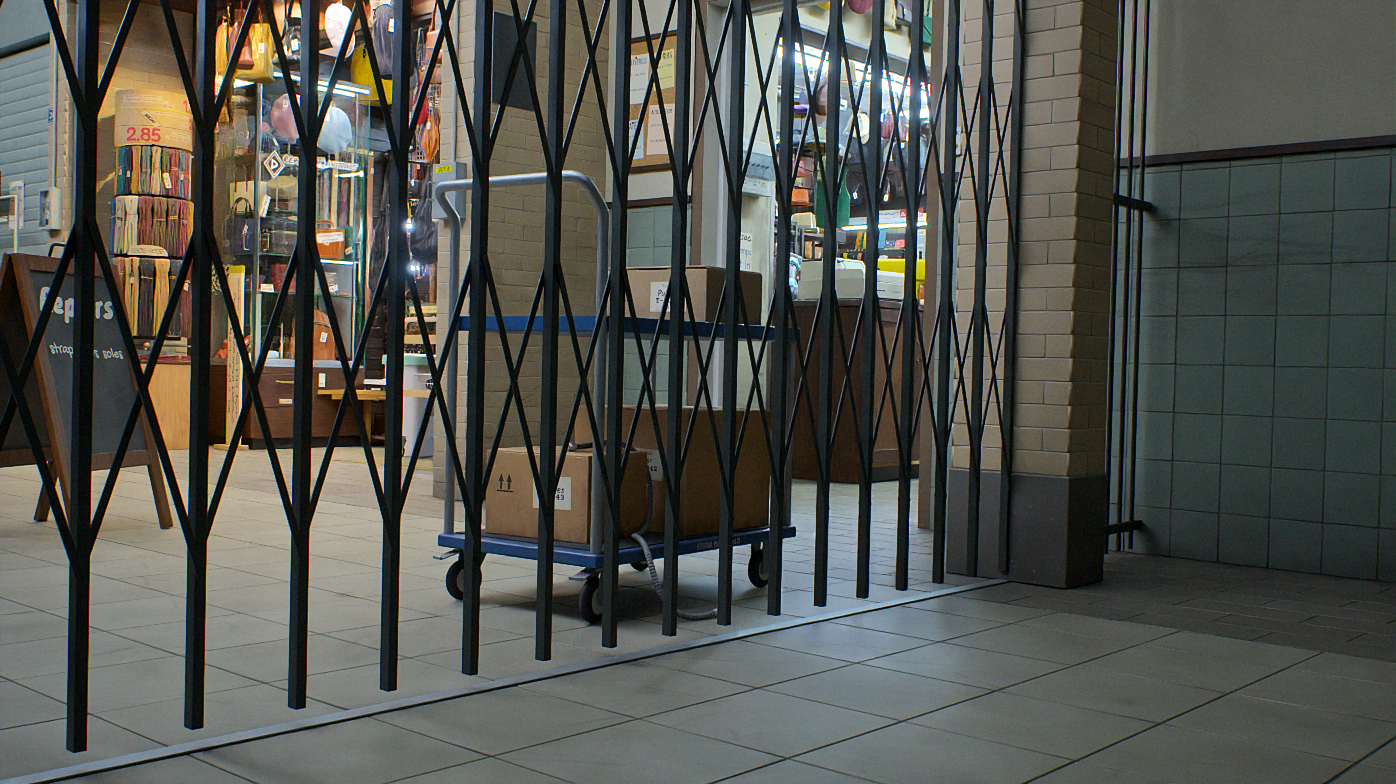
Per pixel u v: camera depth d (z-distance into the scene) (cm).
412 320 748.4
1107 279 376.1
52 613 294.9
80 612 183.0
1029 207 370.0
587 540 308.4
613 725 215.9
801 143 302.3
